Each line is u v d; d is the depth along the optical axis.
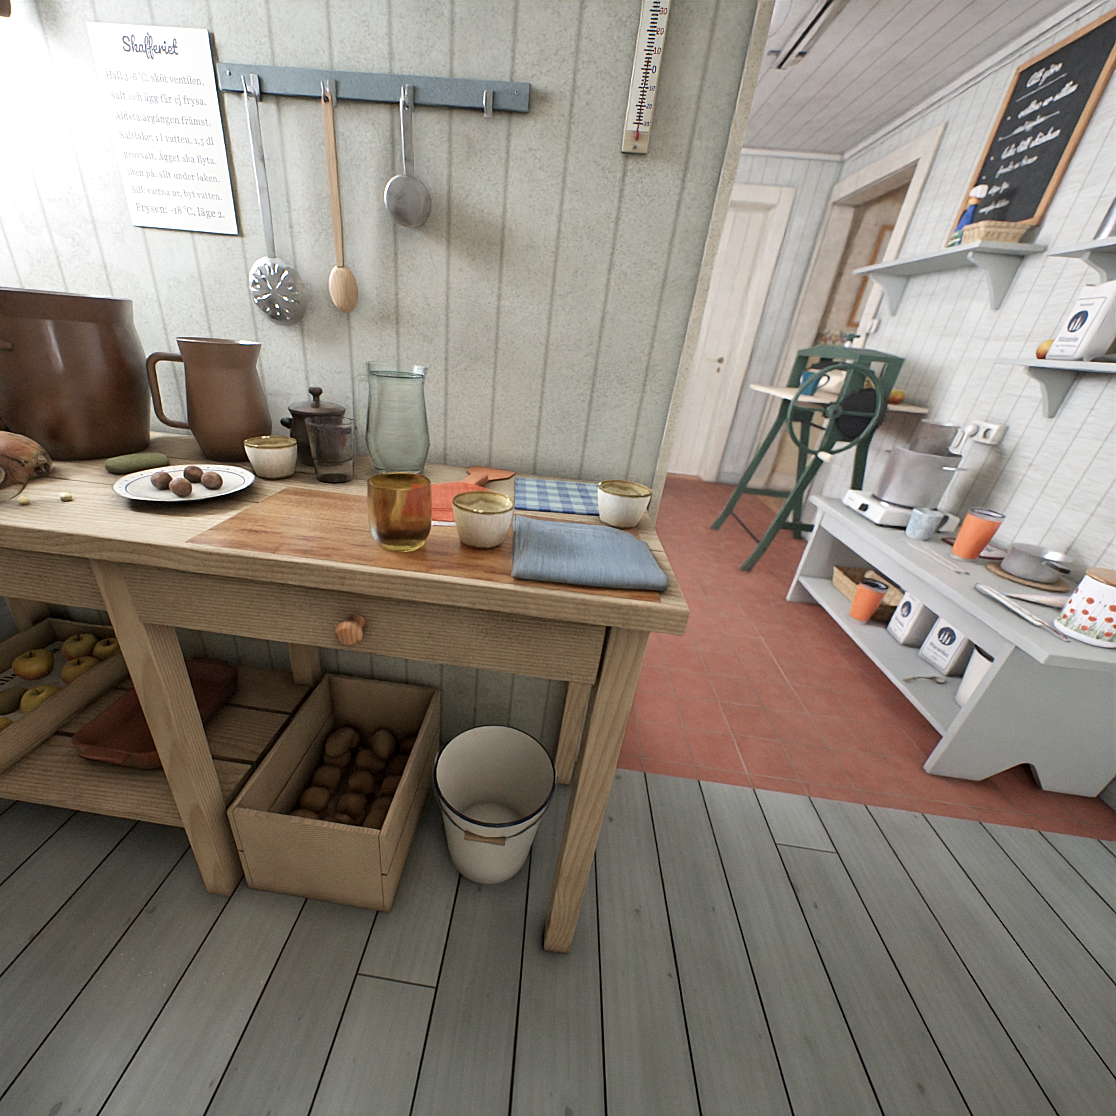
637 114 0.719
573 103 0.729
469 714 1.305
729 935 0.977
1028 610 1.307
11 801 1.099
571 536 0.670
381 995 0.843
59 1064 0.735
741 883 1.075
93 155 0.825
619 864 1.090
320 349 0.926
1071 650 1.131
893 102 2.532
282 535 0.616
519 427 0.951
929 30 1.968
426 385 0.935
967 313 2.069
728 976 0.913
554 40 0.700
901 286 2.480
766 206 3.431
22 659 1.099
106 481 0.737
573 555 0.613
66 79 0.783
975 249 1.812
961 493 1.987
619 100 0.722
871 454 2.588
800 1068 0.804
